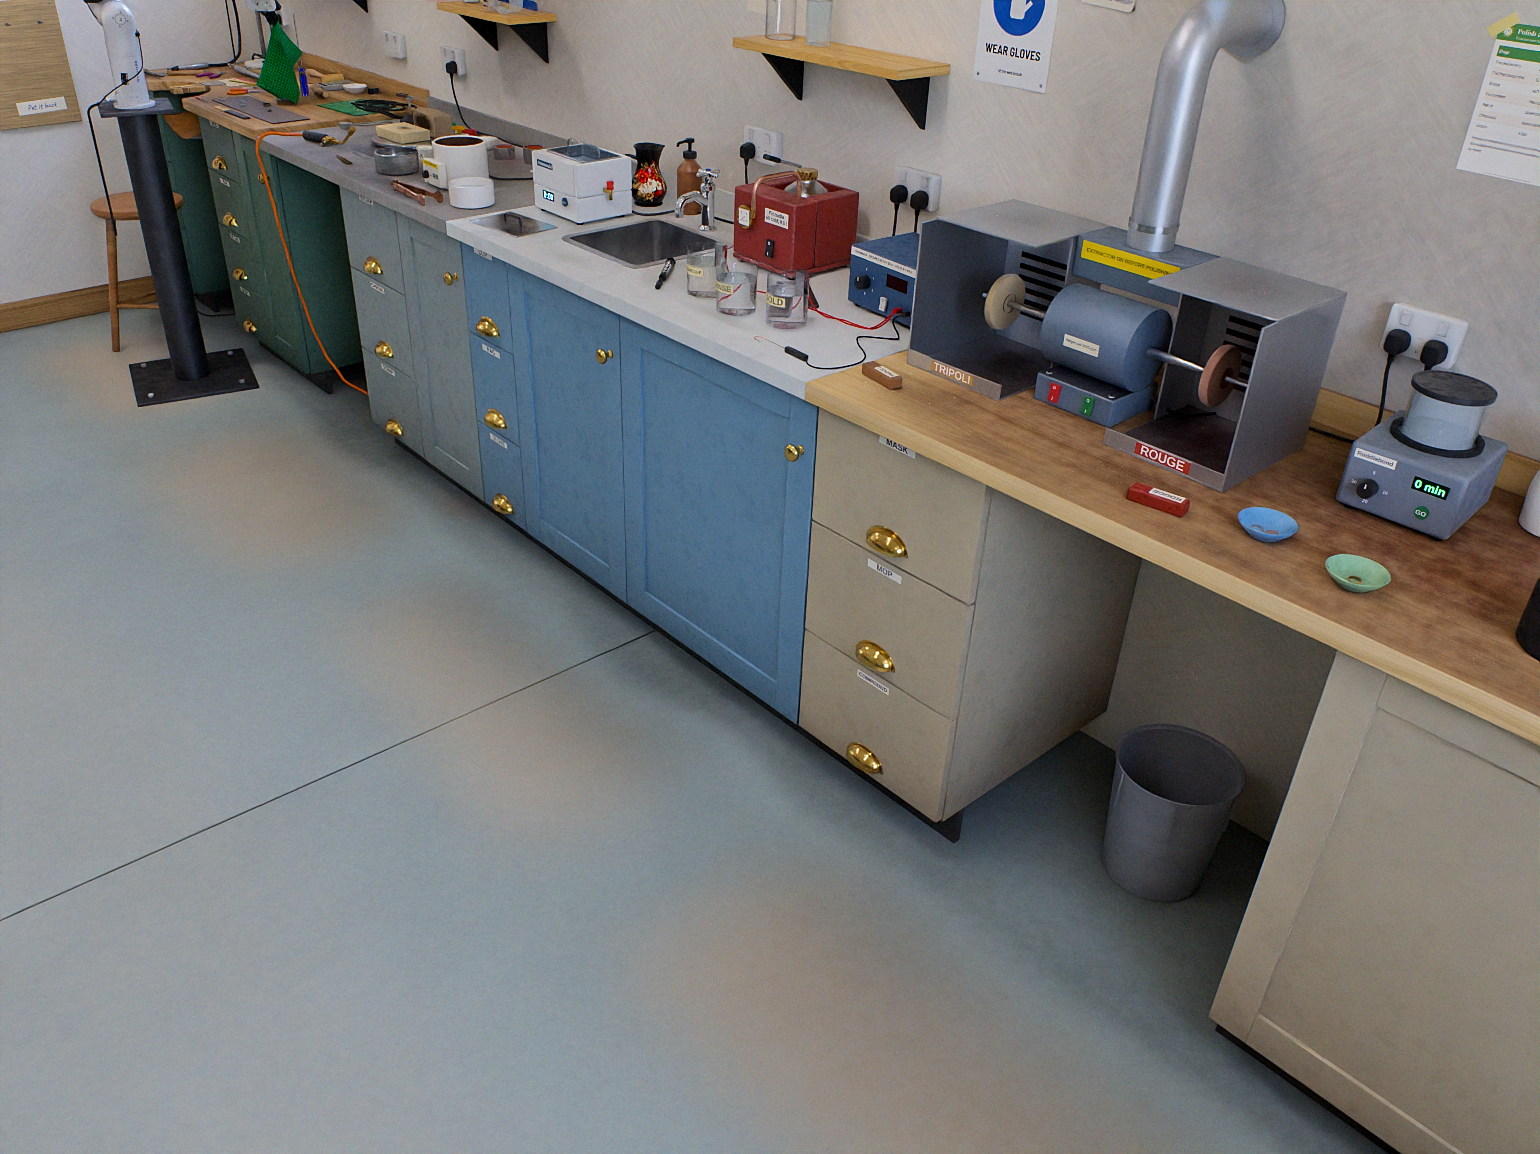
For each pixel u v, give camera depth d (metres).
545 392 2.982
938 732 2.275
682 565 2.771
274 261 4.081
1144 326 1.978
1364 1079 1.805
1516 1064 1.606
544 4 3.414
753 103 2.916
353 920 2.234
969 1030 2.073
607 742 2.698
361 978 2.122
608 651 3.003
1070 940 2.252
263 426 4.032
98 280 4.865
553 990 2.116
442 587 3.220
